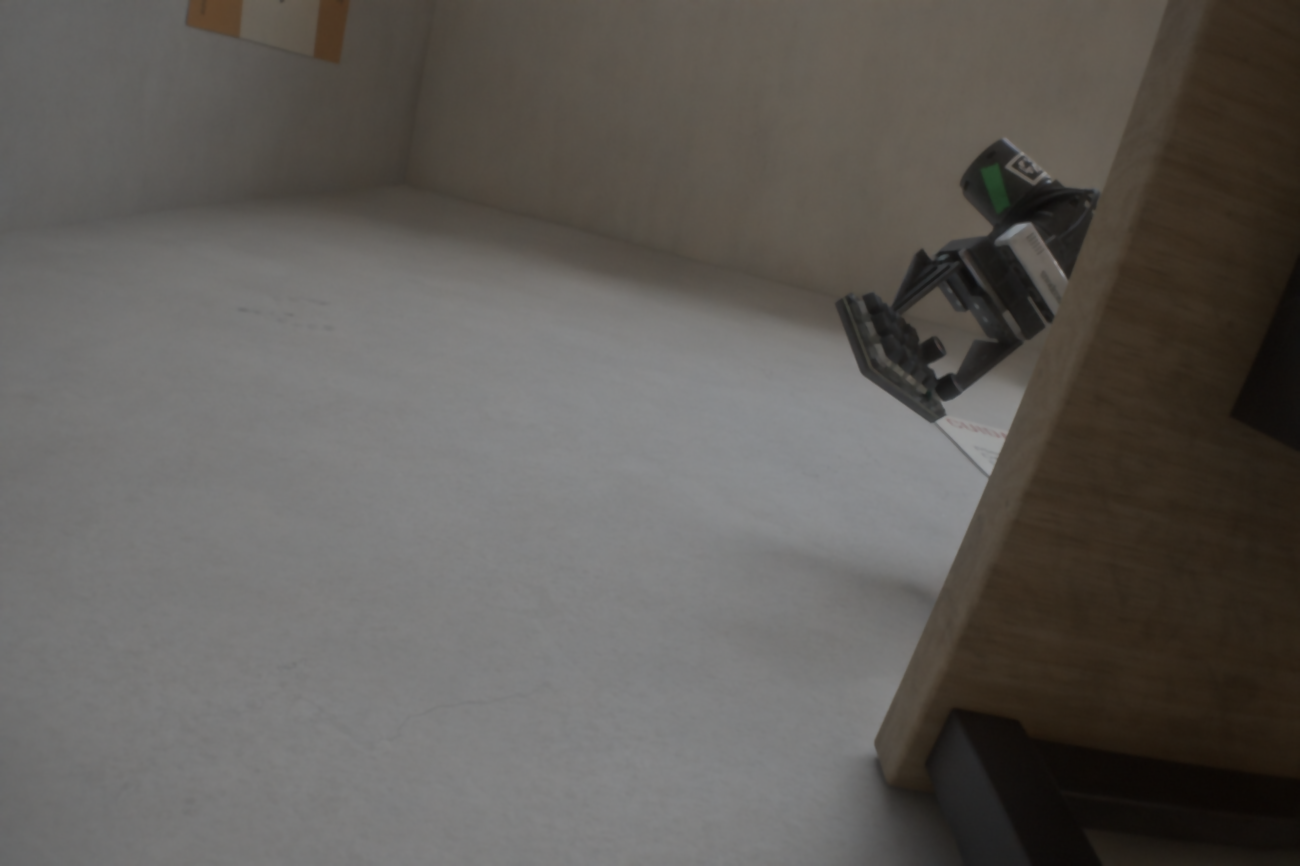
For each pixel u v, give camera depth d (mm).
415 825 284
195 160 1219
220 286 864
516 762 328
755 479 721
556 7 2145
